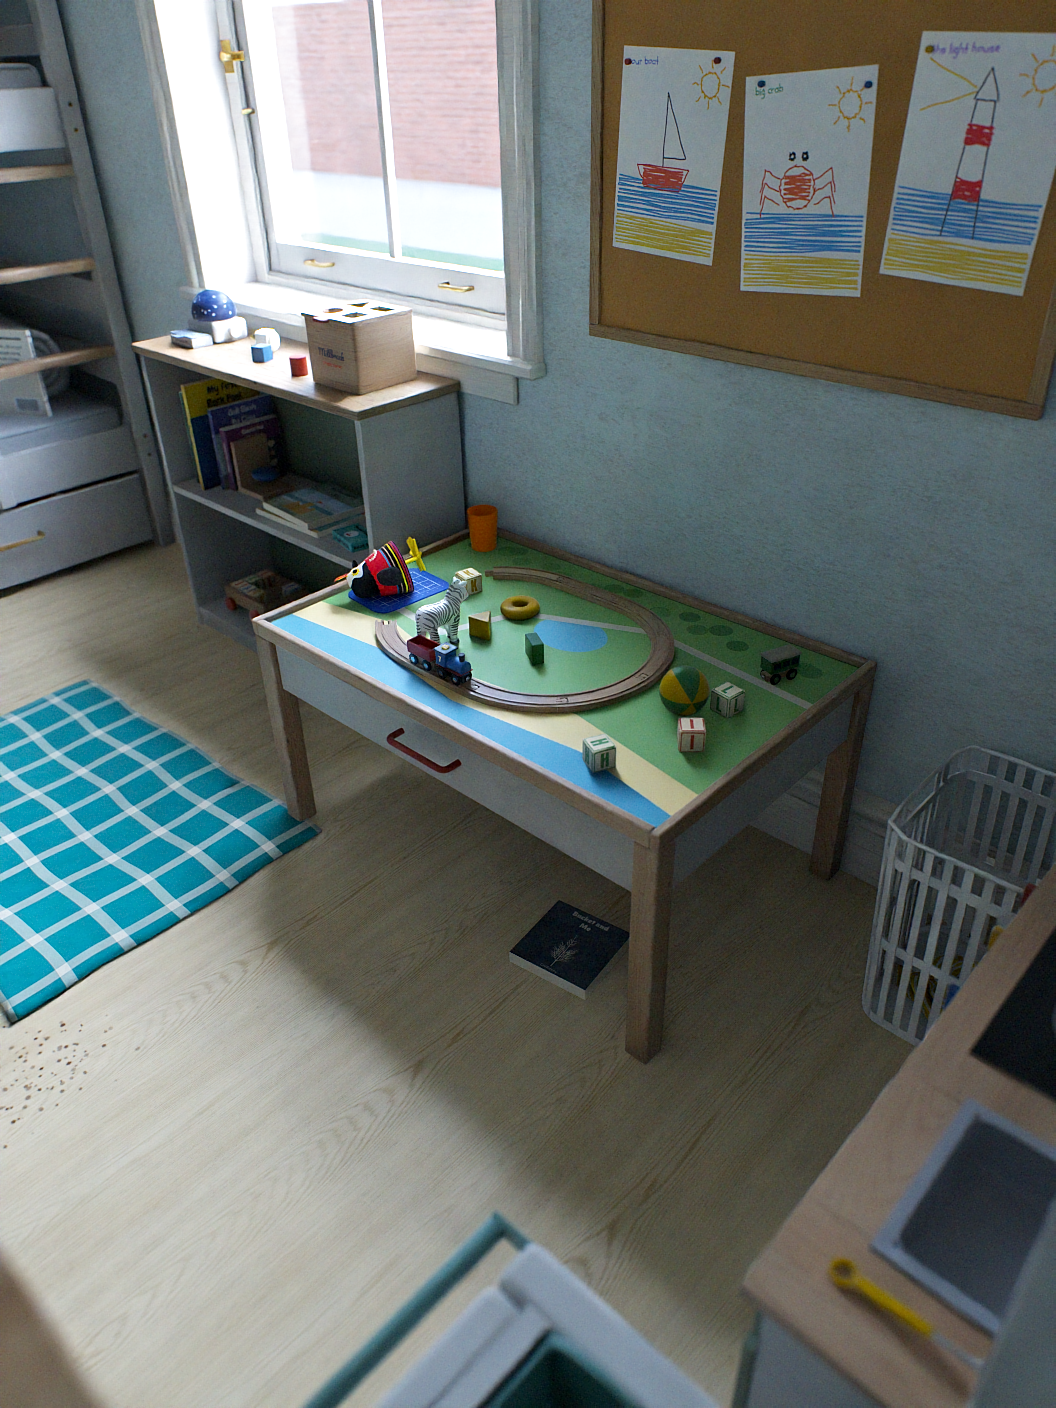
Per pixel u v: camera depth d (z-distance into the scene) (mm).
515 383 2103
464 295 2323
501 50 1798
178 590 3140
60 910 1962
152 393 2591
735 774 1505
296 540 2403
